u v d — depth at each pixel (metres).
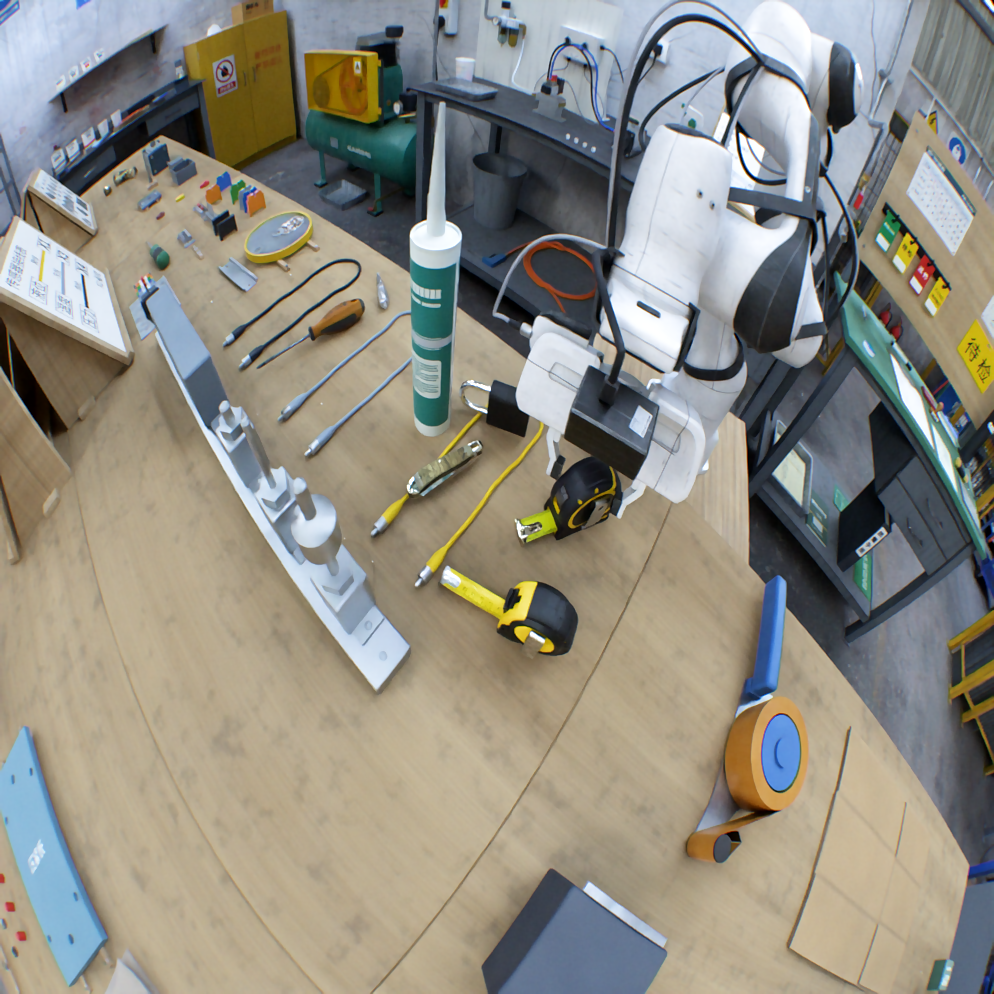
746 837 0.317
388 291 0.620
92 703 0.288
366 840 0.302
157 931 0.201
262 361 0.531
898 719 1.112
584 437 0.301
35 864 0.150
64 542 0.359
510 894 0.294
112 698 0.299
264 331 0.559
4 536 0.327
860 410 2.157
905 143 0.532
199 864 0.254
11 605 0.291
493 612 0.405
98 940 0.152
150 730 0.300
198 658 0.346
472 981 0.250
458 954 0.262
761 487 1.373
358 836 0.303
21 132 0.771
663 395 0.344
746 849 0.310
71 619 0.320
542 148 1.764
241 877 0.260
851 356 0.845
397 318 0.592
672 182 0.250
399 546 0.434
